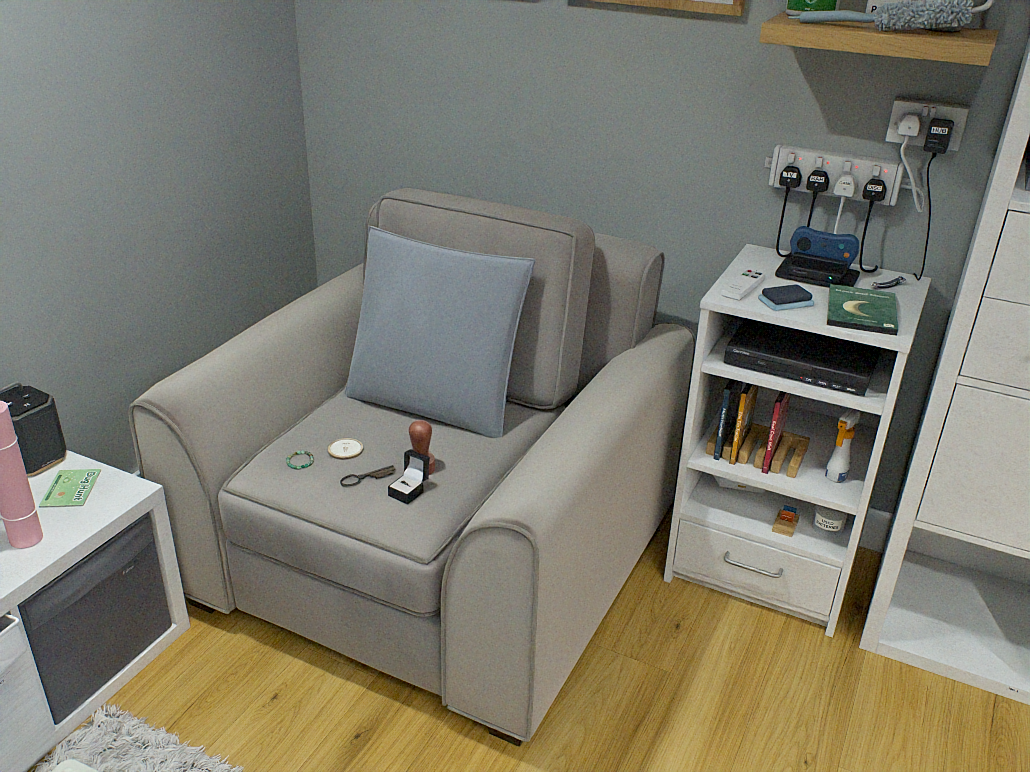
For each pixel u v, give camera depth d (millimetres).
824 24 1904
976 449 1877
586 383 2283
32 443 1996
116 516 1919
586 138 2397
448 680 1904
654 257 2188
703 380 2141
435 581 1806
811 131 2143
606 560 2046
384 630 1940
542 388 2167
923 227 2124
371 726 1981
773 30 1899
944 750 1963
